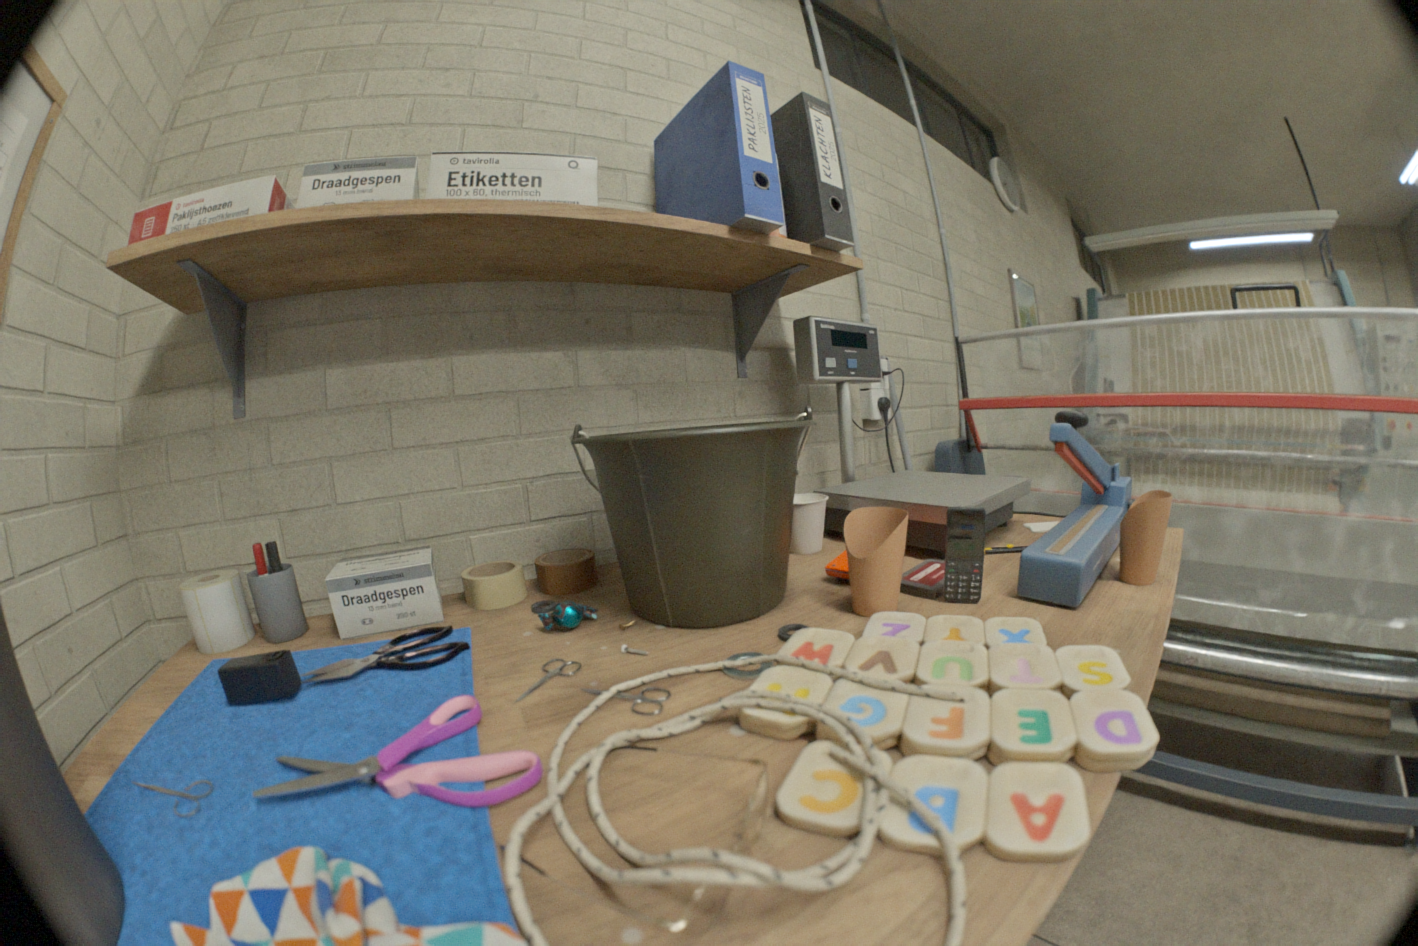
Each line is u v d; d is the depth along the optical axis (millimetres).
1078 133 2049
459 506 673
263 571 428
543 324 735
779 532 549
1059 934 465
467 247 522
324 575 542
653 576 523
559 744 304
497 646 485
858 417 1184
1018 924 117
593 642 501
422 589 532
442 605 608
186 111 249
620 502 520
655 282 820
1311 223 762
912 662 369
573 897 169
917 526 714
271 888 93
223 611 364
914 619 473
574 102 712
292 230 322
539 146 690
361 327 562
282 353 487
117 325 267
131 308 283
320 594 537
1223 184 1875
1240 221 1145
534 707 364
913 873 171
